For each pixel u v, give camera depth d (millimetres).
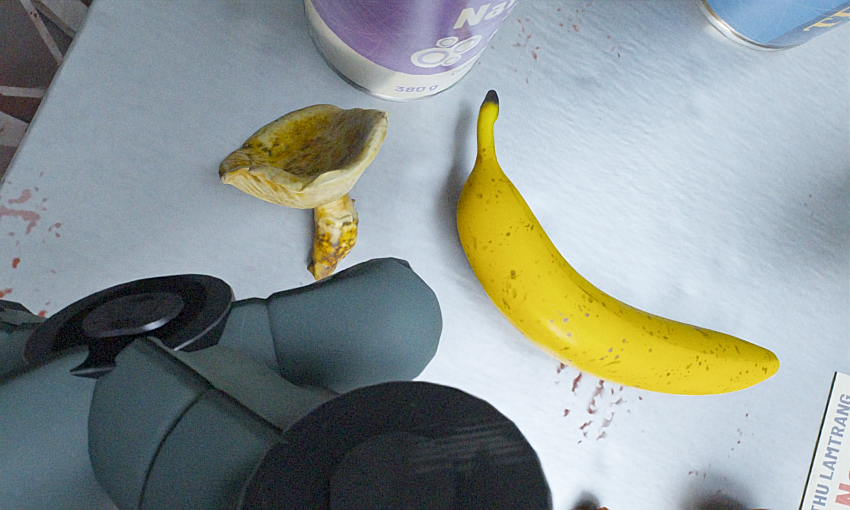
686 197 216
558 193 203
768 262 226
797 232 229
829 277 233
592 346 170
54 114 163
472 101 194
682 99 215
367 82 174
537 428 201
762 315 225
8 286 160
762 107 224
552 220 202
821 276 232
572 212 204
